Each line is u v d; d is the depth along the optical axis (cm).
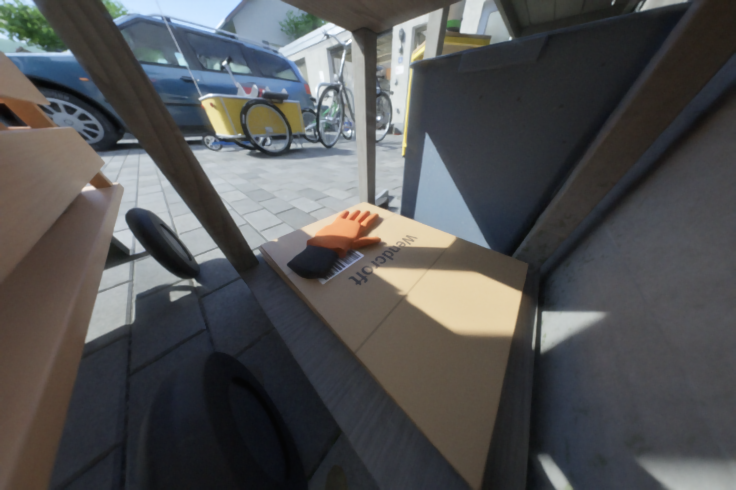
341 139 365.6
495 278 26.1
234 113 155.0
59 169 18.2
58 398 8.1
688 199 13.9
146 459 8.3
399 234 36.3
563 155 28.2
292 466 15.4
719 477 7.0
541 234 27.7
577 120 25.7
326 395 17.5
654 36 19.6
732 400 7.6
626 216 19.7
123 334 30.4
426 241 34.2
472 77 30.9
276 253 31.1
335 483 17.7
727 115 14.4
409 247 32.5
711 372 8.5
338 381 18.5
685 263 11.9
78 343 10.3
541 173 31.0
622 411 11.0
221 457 9.1
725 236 10.6
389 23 29.7
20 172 13.4
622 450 10.1
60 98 187.2
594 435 11.8
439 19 53.1
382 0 24.1
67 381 8.8
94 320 32.5
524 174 32.6
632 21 19.9
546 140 28.7
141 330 30.9
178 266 33.5
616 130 18.9
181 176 21.4
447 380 15.8
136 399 23.3
